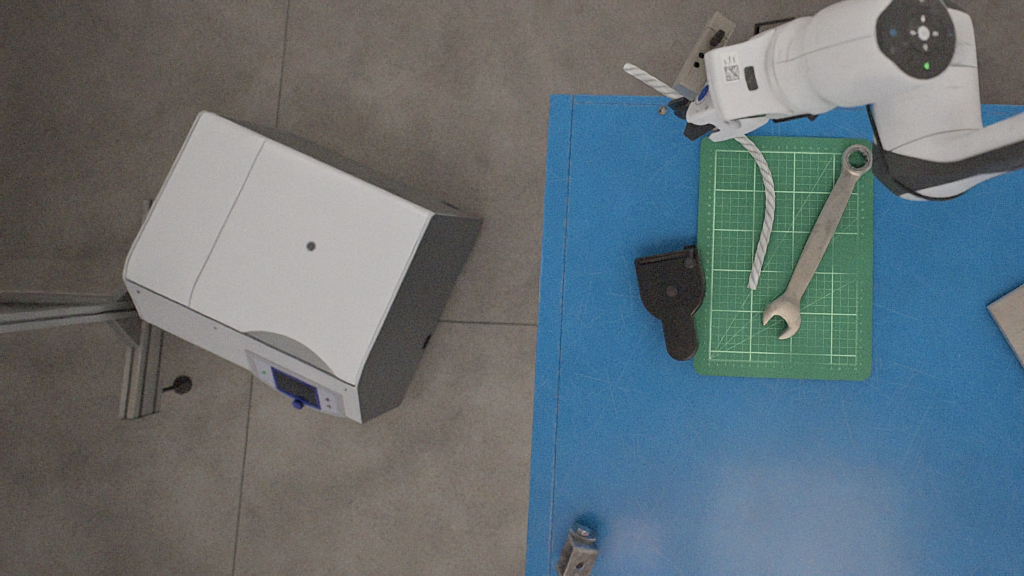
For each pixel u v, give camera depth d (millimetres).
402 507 1783
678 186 845
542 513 809
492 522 1772
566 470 813
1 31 1957
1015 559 787
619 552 801
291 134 1828
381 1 1932
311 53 1922
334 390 1535
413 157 1881
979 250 826
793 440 809
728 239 833
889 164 580
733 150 844
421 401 1811
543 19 1912
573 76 1892
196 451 1814
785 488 804
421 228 1508
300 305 1498
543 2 1917
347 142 1891
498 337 1823
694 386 819
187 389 1823
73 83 1934
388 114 1896
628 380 822
